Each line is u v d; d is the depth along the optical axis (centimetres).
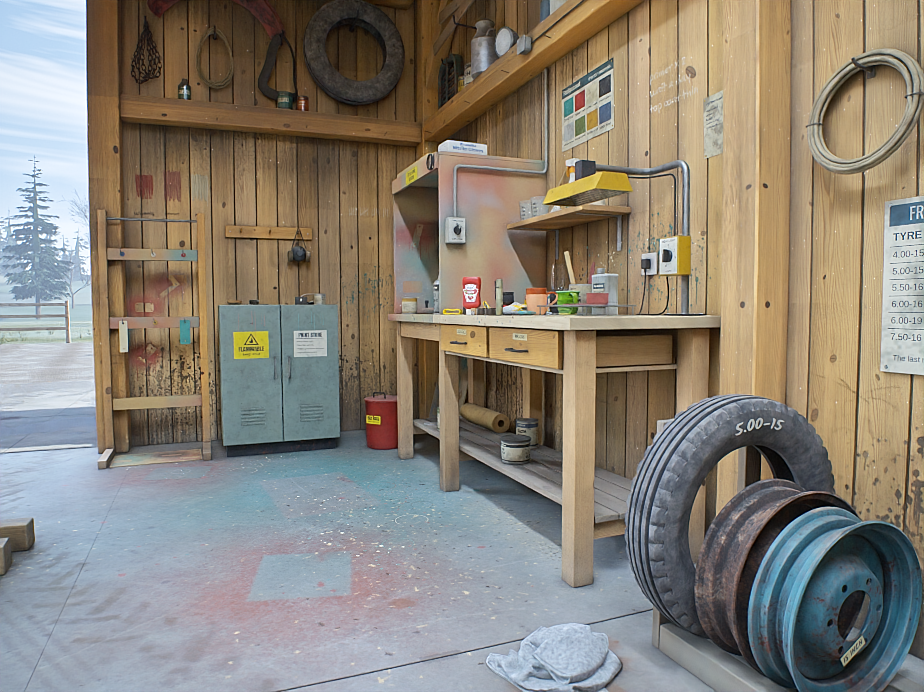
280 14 428.4
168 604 187.4
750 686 133.1
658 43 238.7
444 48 433.4
